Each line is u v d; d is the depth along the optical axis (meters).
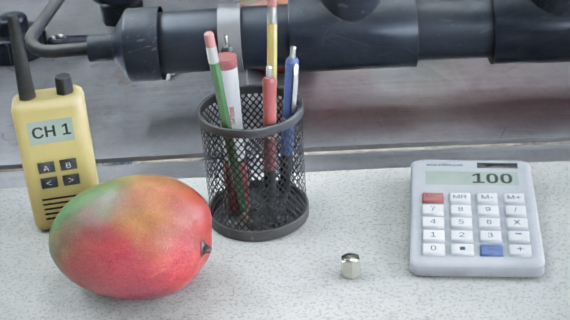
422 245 0.771
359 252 0.796
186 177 0.969
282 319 0.734
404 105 1.044
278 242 0.817
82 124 0.813
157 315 0.750
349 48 0.992
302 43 0.992
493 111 1.019
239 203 0.821
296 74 0.776
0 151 1.036
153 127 1.049
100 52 1.032
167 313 0.751
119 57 1.018
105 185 0.744
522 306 0.722
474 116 1.013
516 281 0.747
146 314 0.753
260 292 0.763
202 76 1.144
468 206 0.803
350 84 1.096
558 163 0.884
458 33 0.985
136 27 1.004
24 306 0.773
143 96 1.114
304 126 1.023
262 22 0.999
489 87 1.066
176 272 0.727
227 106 0.766
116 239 0.715
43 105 0.799
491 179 0.834
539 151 0.957
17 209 0.895
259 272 0.785
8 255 0.834
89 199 0.736
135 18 1.009
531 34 0.974
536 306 0.720
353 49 0.993
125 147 1.018
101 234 0.718
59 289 0.788
